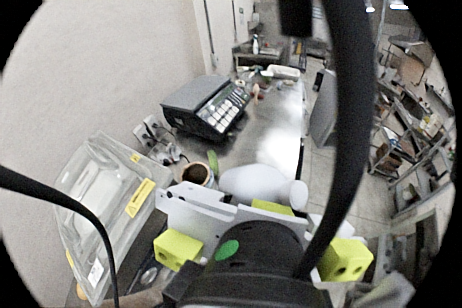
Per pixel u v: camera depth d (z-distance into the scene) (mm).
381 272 320
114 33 361
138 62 569
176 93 730
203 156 686
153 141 887
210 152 646
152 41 576
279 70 1287
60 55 188
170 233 82
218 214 81
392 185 831
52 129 273
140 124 744
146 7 407
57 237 286
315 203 1072
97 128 494
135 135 715
